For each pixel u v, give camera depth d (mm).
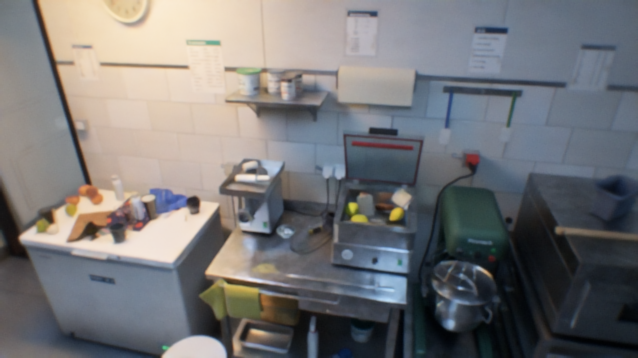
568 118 1963
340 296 1885
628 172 2017
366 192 2237
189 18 2149
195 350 2068
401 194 2153
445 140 2112
